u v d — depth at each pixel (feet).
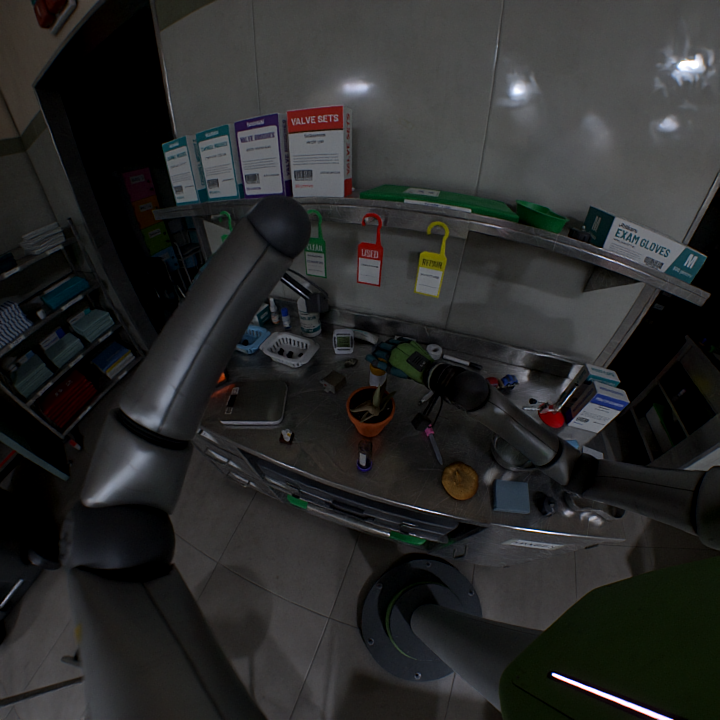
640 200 1.231
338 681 2.007
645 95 0.795
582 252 1.120
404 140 1.628
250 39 1.234
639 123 0.922
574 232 1.213
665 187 1.079
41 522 2.515
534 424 1.359
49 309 3.378
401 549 3.452
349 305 2.883
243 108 1.682
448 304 2.485
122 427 0.462
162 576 0.416
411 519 2.071
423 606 2.409
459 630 1.283
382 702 1.805
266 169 1.587
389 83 1.354
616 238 1.085
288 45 1.254
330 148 1.403
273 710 1.646
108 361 4.971
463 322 2.560
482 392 1.344
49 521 2.769
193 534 3.345
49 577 2.104
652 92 0.762
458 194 1.651
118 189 5.748
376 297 2.704
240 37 1.224
